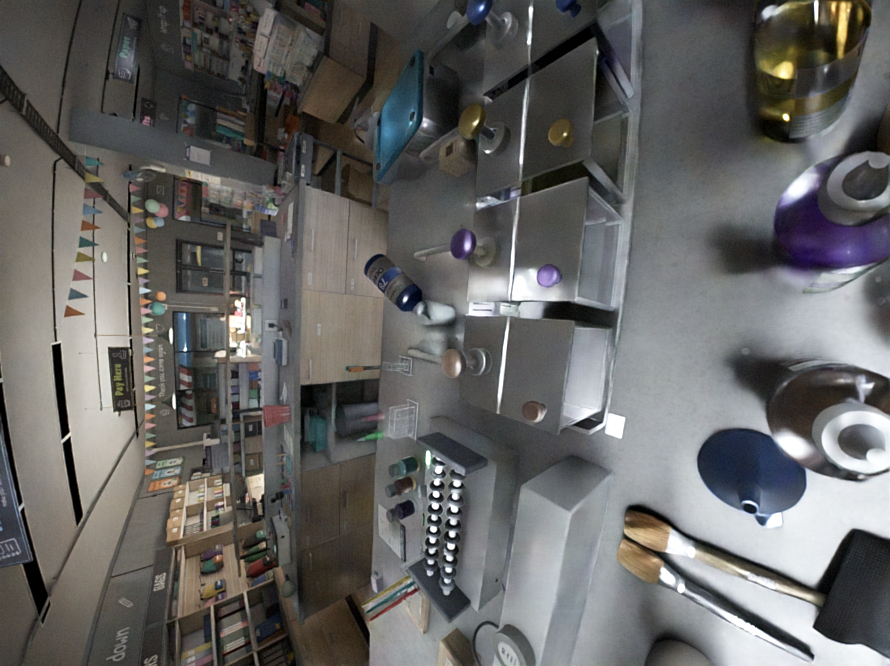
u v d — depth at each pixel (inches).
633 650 12.76
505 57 11.94
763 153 9.19
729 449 9.75
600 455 14.35
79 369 134.14
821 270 5.82
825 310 8.22
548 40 10.28
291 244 68.61
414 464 26.64
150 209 234.25
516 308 17.79
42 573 87.14
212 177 154.16
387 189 100.15
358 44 100.24
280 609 134.26
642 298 12.76
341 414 95.71
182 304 288.28
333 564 84.65
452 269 23.11
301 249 66.66
